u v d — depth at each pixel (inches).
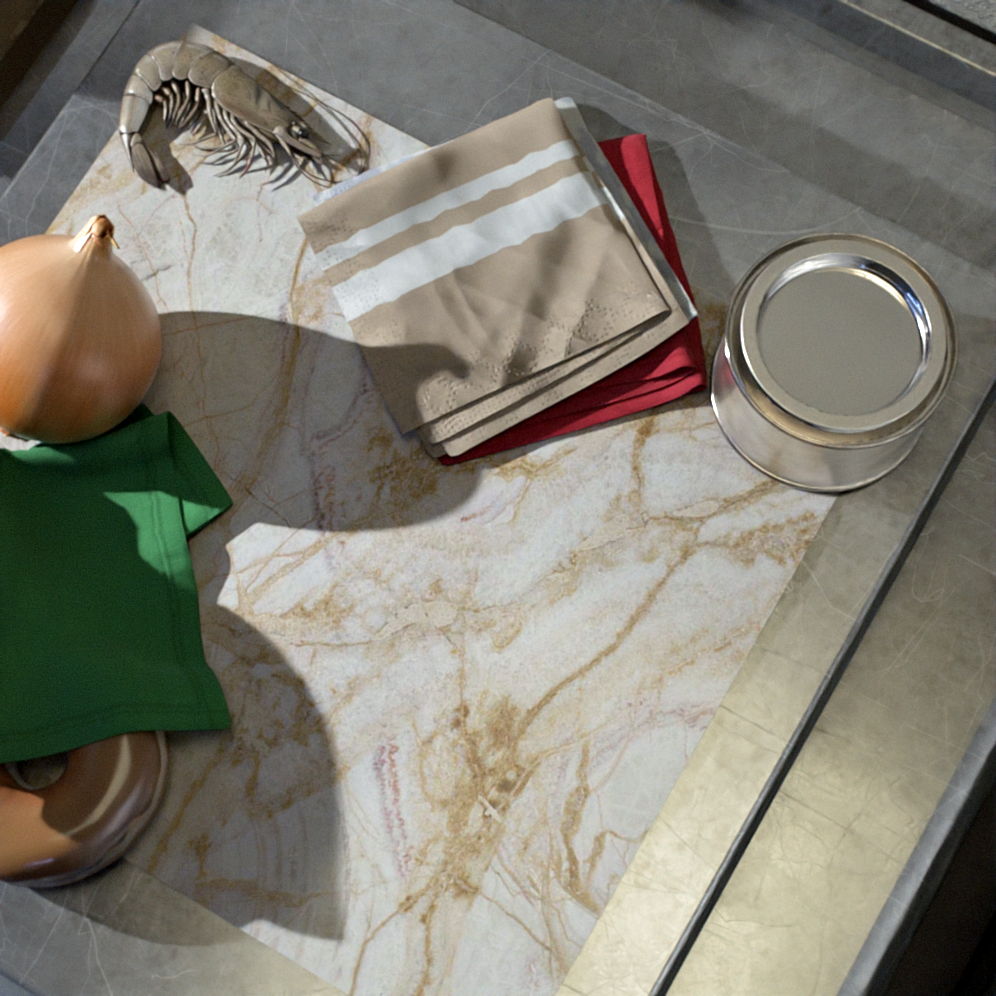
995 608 35.56
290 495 32.38
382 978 30.24
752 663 31.46
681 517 32.04
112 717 30.05
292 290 33.36
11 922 30.79
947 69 37.41
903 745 34.96
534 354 32.36
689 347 32.48
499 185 33.18
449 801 30.94
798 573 31.83
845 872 34.40
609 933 30.41
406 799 30.97
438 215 33.06
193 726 30.50
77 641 30.72
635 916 30.46
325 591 31.92
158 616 31.65
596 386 32.51
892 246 31.03
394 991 30.18
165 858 30.86
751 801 30.87
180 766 31.24
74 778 29.96
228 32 34.84
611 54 38.83
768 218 33.51
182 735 31.37
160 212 33.84
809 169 38.01
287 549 32.14
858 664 35.38
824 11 37.86
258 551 32.15
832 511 32.08
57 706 30.17
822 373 30.53
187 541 32.24
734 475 32.20
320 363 32.99
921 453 32.29
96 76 34.71
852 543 31.93
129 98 34.08
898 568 32.31
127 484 32.39
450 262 32.84
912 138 38.10
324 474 32.46
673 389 32.45
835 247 30.84
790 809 34.73
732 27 38.89
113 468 32.23
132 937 30.66
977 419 32.92
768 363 30.55
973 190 37.76
